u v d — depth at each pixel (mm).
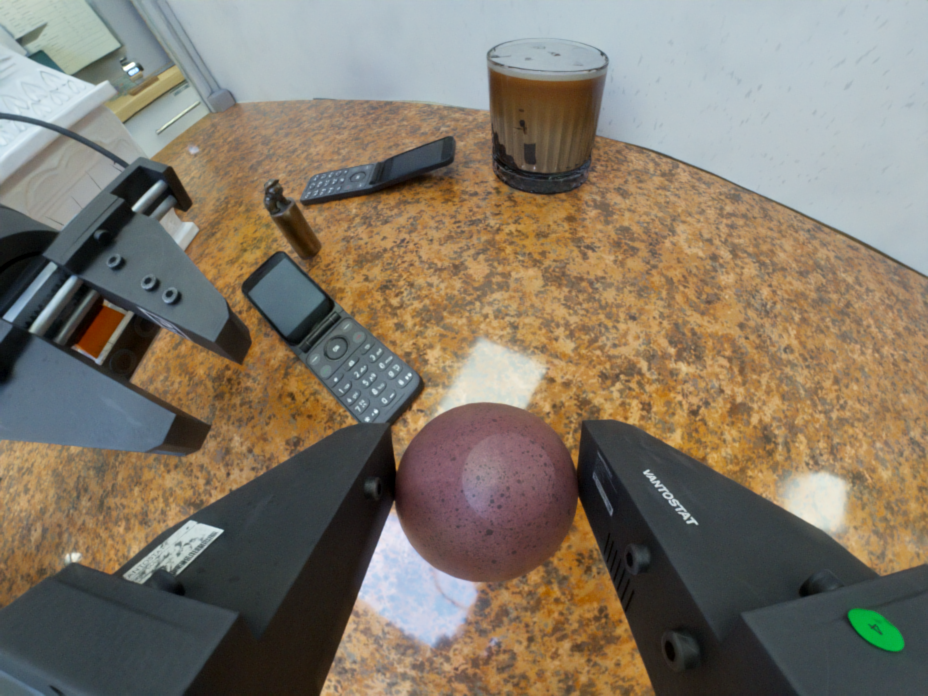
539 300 217
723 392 177
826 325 187
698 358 188
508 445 79
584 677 120
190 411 205
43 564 154
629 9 187
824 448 151
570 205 256
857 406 158
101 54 546
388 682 126
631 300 211
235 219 303
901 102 133
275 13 314
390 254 247
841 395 163
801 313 194
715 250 225
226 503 56
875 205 192
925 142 139
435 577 150
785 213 241
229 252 278
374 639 136
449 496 74
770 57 164
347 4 275
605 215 248
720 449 162
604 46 223
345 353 203
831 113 166
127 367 129
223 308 93
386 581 151
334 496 62
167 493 177
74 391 68
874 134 157
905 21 104
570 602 138
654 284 215
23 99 124
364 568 67
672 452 73
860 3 111
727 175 262
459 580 149
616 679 117
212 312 91
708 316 200
